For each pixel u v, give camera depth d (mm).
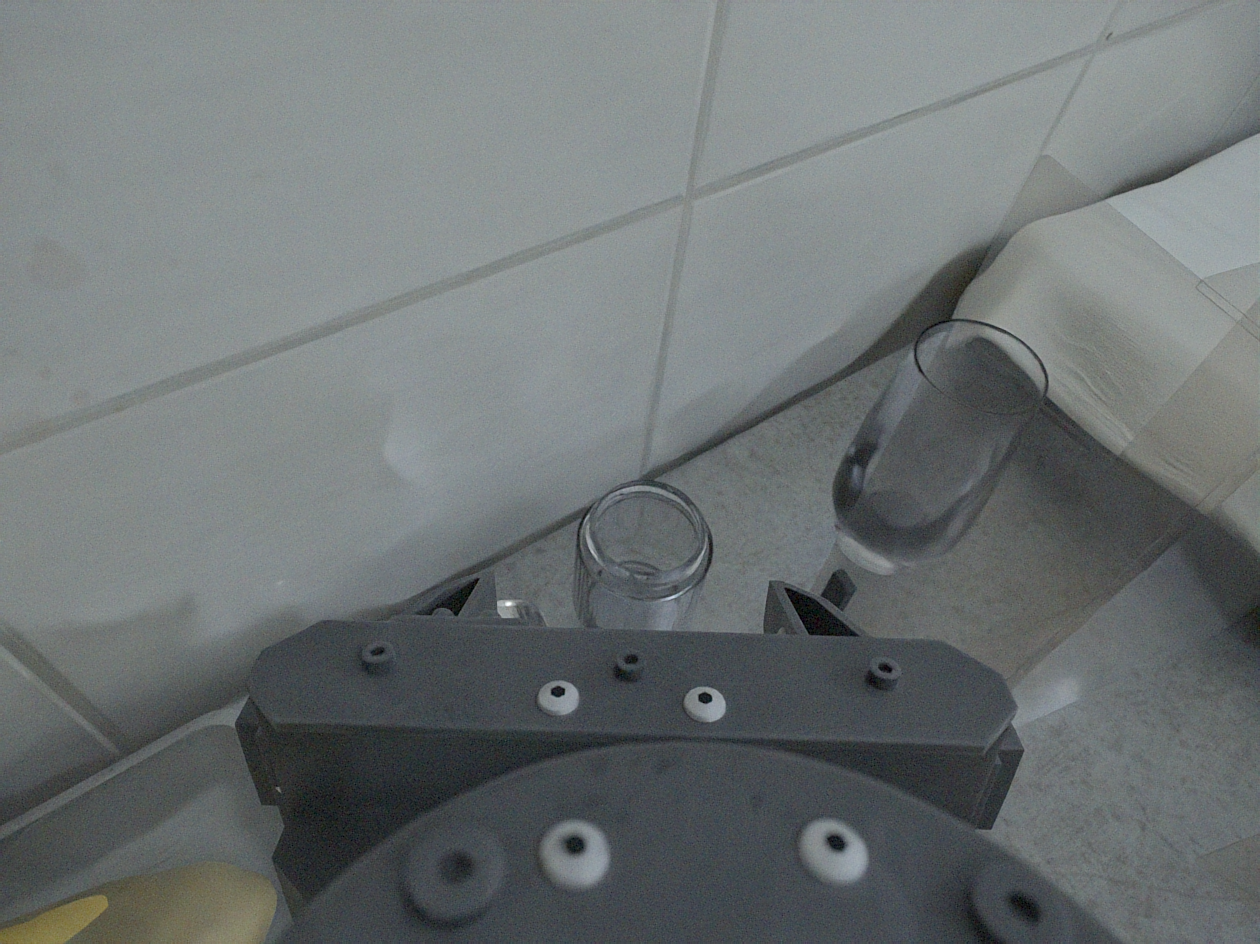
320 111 261
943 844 56
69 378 273
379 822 139
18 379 263
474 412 410
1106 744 448
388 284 323
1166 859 414
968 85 470
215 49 231
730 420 586
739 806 57
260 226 275
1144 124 659
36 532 307
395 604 490
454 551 488
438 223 317
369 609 477
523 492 489
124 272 259
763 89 373
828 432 567
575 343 419
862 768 132
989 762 131
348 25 248
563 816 55
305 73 250
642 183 368
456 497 451
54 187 231
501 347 388
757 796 57
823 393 589
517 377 411
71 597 338
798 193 444
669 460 573
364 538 428
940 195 540
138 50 221
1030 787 430
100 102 224
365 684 122
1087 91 562
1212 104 717
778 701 121
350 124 269
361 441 376
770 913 51
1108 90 579
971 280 671
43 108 217
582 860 51
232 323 294
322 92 257
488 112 297
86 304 259
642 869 52
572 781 57
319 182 277
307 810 141
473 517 475
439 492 439
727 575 492
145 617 372
